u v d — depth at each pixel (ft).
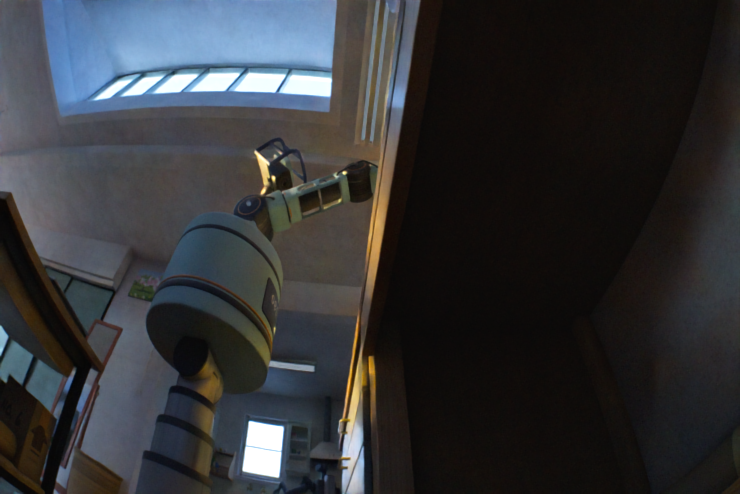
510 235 1.844
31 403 1.460
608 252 1.997
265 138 7.826
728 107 0.856
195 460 1.431
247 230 2.380
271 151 7.940
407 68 1.060
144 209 8.873
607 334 2.264
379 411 1.769
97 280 8.435
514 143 1.491
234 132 7.669
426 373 2.127
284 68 10.273
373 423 1.810
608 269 2.118
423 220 1.758
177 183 8.411
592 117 1.379
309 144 7.986
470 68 1.284
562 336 2.444
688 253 1.358
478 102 1.374
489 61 1.261
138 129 7.298
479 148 1.510
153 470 1.210
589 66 1.221
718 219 1.041
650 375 1.608
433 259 1.931
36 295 1.656
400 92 1.179
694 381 1.097
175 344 1.983
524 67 1.264
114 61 8.959
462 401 1.986
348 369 14.315
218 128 7.567
